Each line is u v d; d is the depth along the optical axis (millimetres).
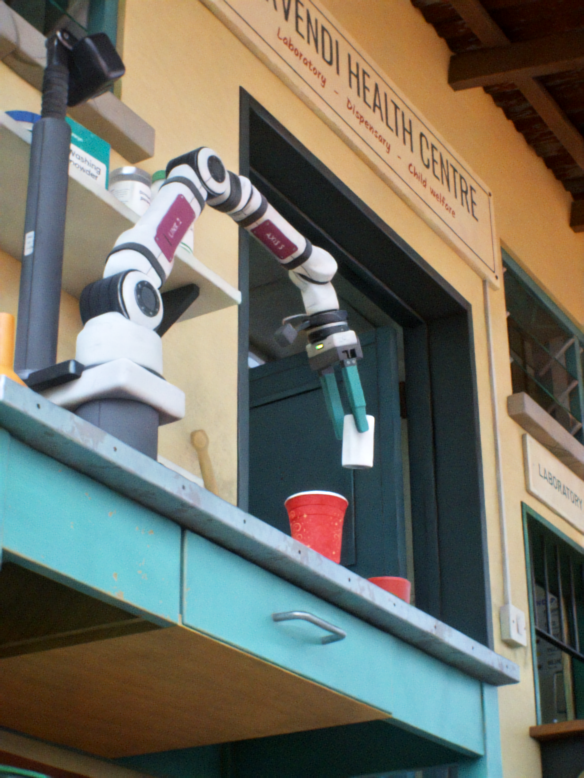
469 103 4368
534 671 3779
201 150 2117
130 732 2038
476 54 4229
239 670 1768
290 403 4105
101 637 1660
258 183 3401
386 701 1963
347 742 2332
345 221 3568
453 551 3717
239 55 3188
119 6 2844
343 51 3609
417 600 3719
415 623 2004
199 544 1674
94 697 1874
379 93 3739
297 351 5922
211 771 2389
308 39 3452
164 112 2866
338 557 1944
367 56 3731
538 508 4079
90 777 2226
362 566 3789
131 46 2818
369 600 1909
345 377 2300
